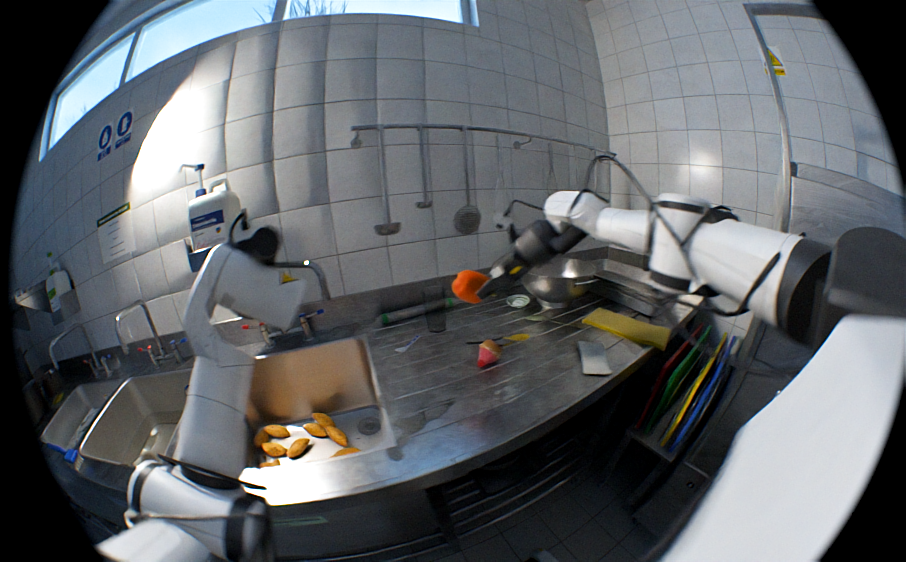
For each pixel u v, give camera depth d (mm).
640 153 1162
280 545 302
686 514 58
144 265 497
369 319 1003
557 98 1089
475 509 921
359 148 815
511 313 984
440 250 1075
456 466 398
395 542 738
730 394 374
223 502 88
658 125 985
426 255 1055
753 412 299
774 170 470
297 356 786
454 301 1065
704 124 734
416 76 800
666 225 247
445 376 653
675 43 624
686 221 228
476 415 515
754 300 129
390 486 346
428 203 875
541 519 825
